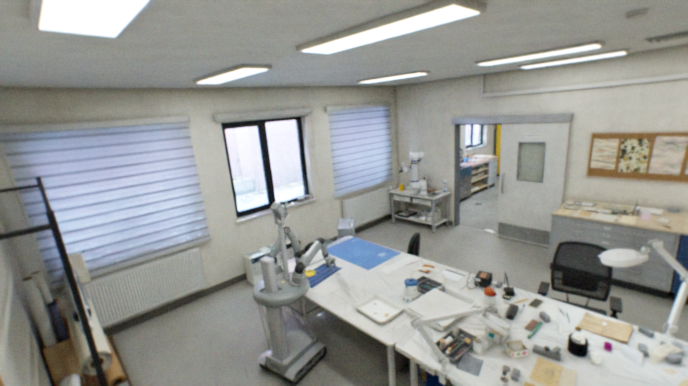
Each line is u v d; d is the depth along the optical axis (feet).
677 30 9.995
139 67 8.752
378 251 14.222
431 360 7.944
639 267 13.921
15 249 11.739
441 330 8.902
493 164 32.250
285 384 10.712
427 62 12.234
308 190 20.646
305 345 11.375
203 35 5.932
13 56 6.811
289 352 11.095
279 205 10.268
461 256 18.667
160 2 4.198
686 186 14.578
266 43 6.968
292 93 18.472
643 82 14.687
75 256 12.433
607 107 15.821
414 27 6.008
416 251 14.766
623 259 7.575
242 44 6.889
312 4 4.678
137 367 12.000
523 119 18.268
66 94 12.075
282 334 10.656
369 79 17.018
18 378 7.027
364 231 23.624
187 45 6.617
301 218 20.050
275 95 17.770
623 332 8.300
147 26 5.175
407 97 23.751
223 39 6.336
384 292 11.044
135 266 14.155
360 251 14.360
